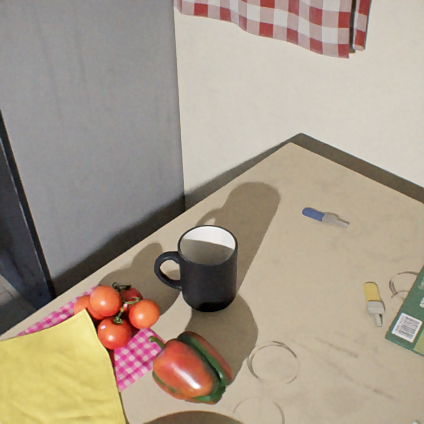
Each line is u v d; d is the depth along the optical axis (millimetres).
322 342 693
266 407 623
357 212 895
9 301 1706
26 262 1379
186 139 1479
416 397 627
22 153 1117
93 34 1114
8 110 1045
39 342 694
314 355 678
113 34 1154
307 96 1106
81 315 688
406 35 885
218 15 1055
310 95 1099
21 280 1519
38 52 1036
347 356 676
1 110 1034
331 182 959
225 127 1339
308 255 818
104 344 668
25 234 1259
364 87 997
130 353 683
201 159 1477
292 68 1096
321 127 1122
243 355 680
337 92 1047
